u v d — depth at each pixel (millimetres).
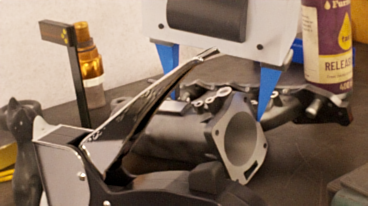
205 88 732
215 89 720
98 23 943
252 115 592
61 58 924
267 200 558
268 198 561
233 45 526
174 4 503
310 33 755
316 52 758
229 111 563
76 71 711
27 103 777
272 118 627
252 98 677
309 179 586
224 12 489
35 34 891
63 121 815
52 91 929
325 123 644
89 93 837
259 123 602
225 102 569
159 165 655
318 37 749
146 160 670
